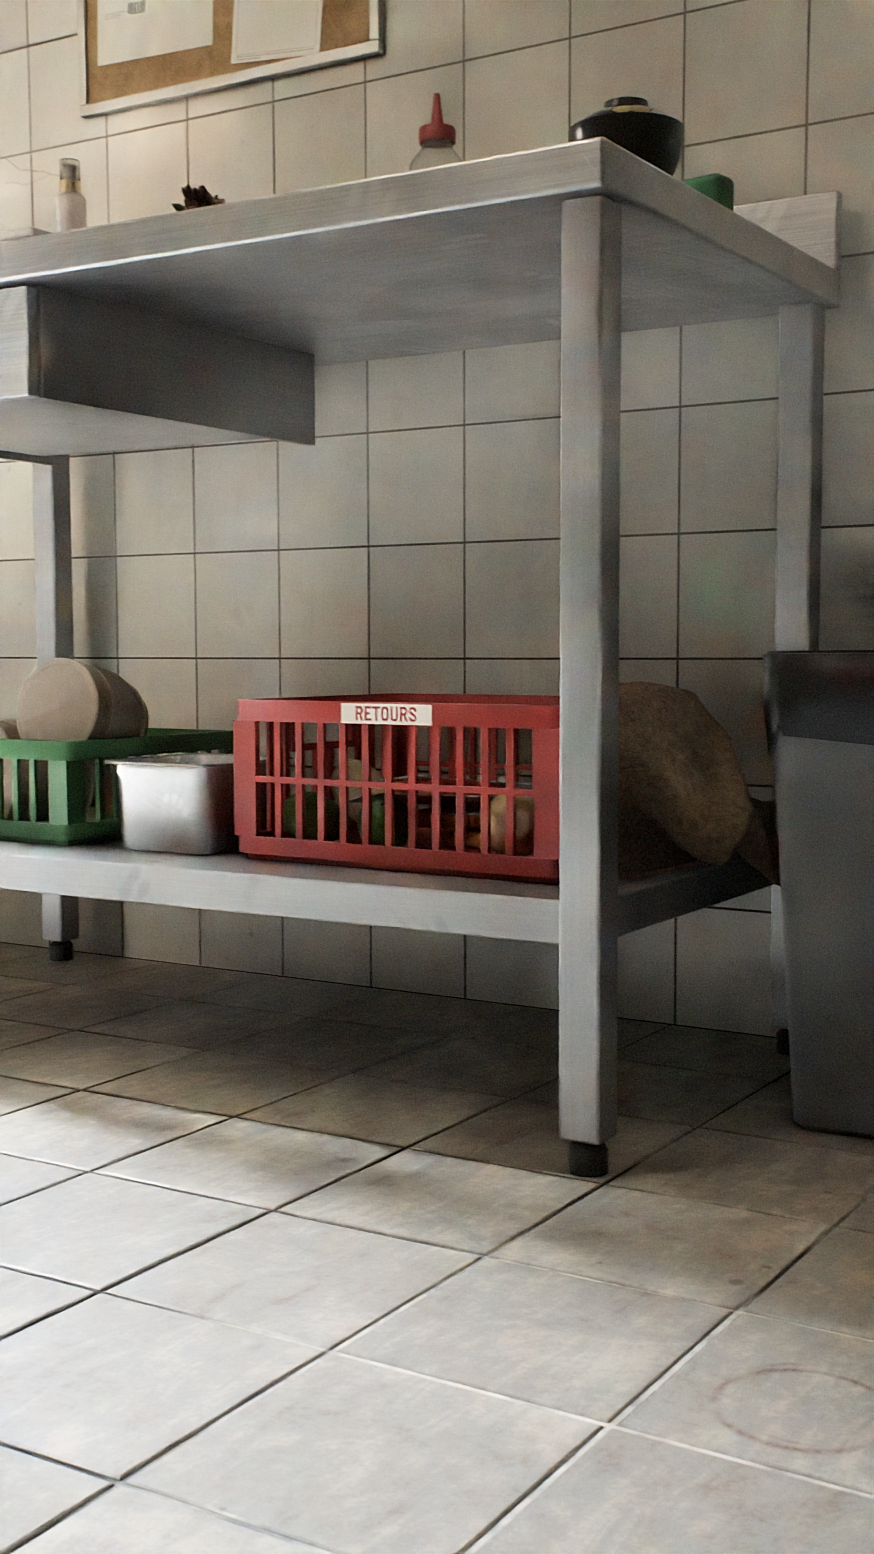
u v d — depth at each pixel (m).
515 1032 2.049
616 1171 1.506
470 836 1.792
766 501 1.979
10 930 2.674
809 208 1.895
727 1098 1.750
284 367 2.129
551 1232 1.350
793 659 1.573
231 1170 1.512
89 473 2.525
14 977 2.411
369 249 1.611
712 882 1.727
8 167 2.567
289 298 1.835
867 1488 0.944
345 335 2.050
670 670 2.056
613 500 1.454
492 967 2.216
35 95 2.529
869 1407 1.043
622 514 2.076
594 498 1.437
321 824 1.740
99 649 2.538
